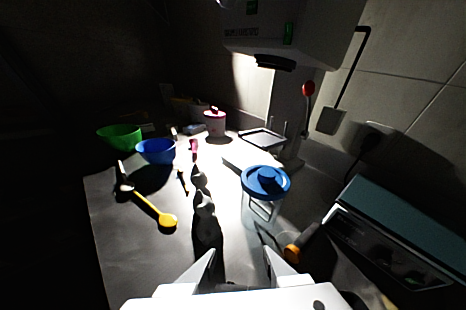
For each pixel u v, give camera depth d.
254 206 0.334
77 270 0.856
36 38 0.570
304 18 0.169
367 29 0.251
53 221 0.835
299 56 0.213
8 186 0.679
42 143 0.742
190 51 0.709
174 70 0.911
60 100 0.711
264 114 0.577
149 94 0.981
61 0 0.563
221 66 0.613
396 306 0.211
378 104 0.326
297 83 0.341
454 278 0.165
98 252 0.210
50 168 0.815
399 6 0.240
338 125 0.382
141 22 0.764
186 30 0.657
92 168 0.353
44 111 0.529
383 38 0.272
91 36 0.672
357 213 0.225
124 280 0.189
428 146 0.299
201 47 0.642
